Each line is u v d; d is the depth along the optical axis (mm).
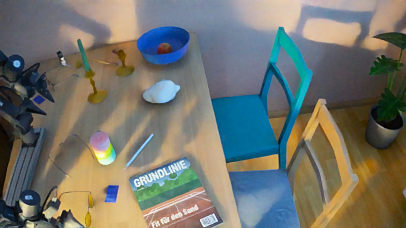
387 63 1734
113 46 1620
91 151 1187
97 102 1347
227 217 1030
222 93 2089
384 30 1934
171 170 1133
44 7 1378
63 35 1529
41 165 1141
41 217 830
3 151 1805
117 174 1125
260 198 1418
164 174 1122
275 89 2153
